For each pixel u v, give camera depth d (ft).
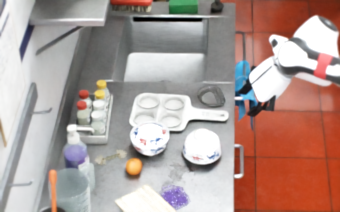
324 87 13.341
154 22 10.111
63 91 8.456
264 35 14.511
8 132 6.039
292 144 12.313
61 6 6.973
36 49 7.199
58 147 8.038
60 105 8.256
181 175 7.906
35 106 7.215
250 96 9.192
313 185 11.637
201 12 10.071
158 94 8.787
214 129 8.404
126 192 7.750
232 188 7.752
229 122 8.481
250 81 7.551
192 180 7.849
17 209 6.631
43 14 6.887
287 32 14.567
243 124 12.694
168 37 10.246
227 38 9.632
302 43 6.607
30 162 7.065
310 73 6.483
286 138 12.419
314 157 12.080
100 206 7.618
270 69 7.292
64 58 8.466
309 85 13.391
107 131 8.300
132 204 7.588
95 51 9.504
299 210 11.275
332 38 6.850
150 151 7.947
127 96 8.853
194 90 8.901
